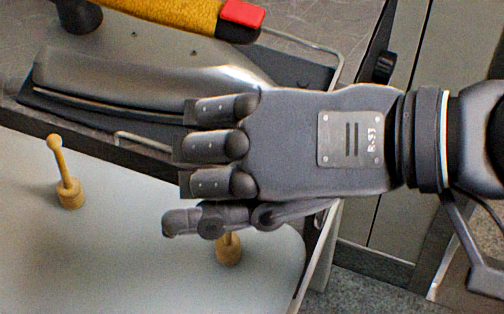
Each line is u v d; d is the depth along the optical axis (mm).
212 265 884
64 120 947
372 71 1083
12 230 890
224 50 907
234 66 899
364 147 634
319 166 632
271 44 985
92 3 890
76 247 886
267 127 628
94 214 899
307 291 1839
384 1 1009
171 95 905
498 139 619
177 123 936
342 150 632
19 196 903
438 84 1264
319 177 634
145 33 908
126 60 896
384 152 638
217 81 898
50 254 883
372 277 1849
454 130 621
